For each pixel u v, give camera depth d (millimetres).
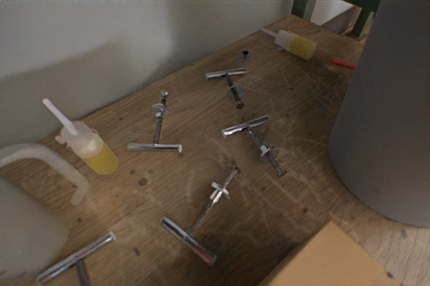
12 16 291
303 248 182
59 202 311
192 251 265
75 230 289
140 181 328
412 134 187
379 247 274
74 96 407
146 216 299
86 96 422
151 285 254
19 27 302
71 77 384
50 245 279
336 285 167
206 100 424
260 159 327
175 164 344
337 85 445
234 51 515
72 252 274
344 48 518
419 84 164
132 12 384
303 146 361
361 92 232
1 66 315
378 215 296
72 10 328
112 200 312
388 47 183
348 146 279
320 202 307
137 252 274
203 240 281
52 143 370
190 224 292
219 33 543
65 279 258
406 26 161
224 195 293
